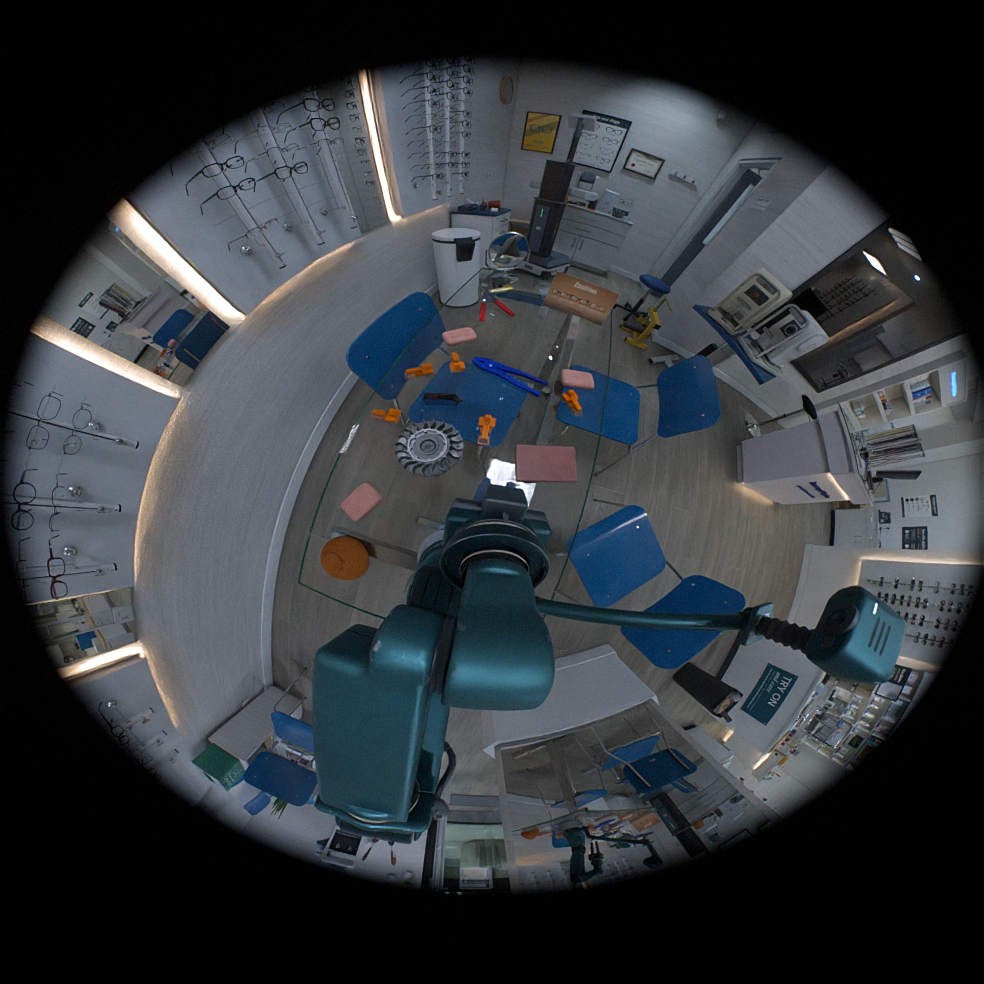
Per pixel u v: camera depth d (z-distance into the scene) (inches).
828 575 37.30
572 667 35.93
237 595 25.50
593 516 48.03
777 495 48.48
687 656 13.33
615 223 42.78
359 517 15.69
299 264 15.83
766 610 5.11
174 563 13.51
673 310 51.59
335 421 46.94
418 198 20.74
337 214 13.08
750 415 63.01
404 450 17.35
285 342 25.08
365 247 24.99
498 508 5.87
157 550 11.06
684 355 63.85
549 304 23.33
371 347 18.45
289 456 37.51
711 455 55.81
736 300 25.22
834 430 22.49
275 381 27.31
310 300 24.21
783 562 51.80
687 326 51.08
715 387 20.21
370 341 17.96
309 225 10.21
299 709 25.34
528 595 3.51
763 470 45.17
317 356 33.84
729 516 52.25
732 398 64.12
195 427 15.99
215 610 19.40
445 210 32.17
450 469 17.58
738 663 35.24
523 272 67.11
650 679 39.24
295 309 22.78
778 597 48.32
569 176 20.90
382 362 20.74
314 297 24.49
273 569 36.39
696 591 20.89
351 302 33.15
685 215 30.41
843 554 33.82
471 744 30.43
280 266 11.95
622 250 62.06
